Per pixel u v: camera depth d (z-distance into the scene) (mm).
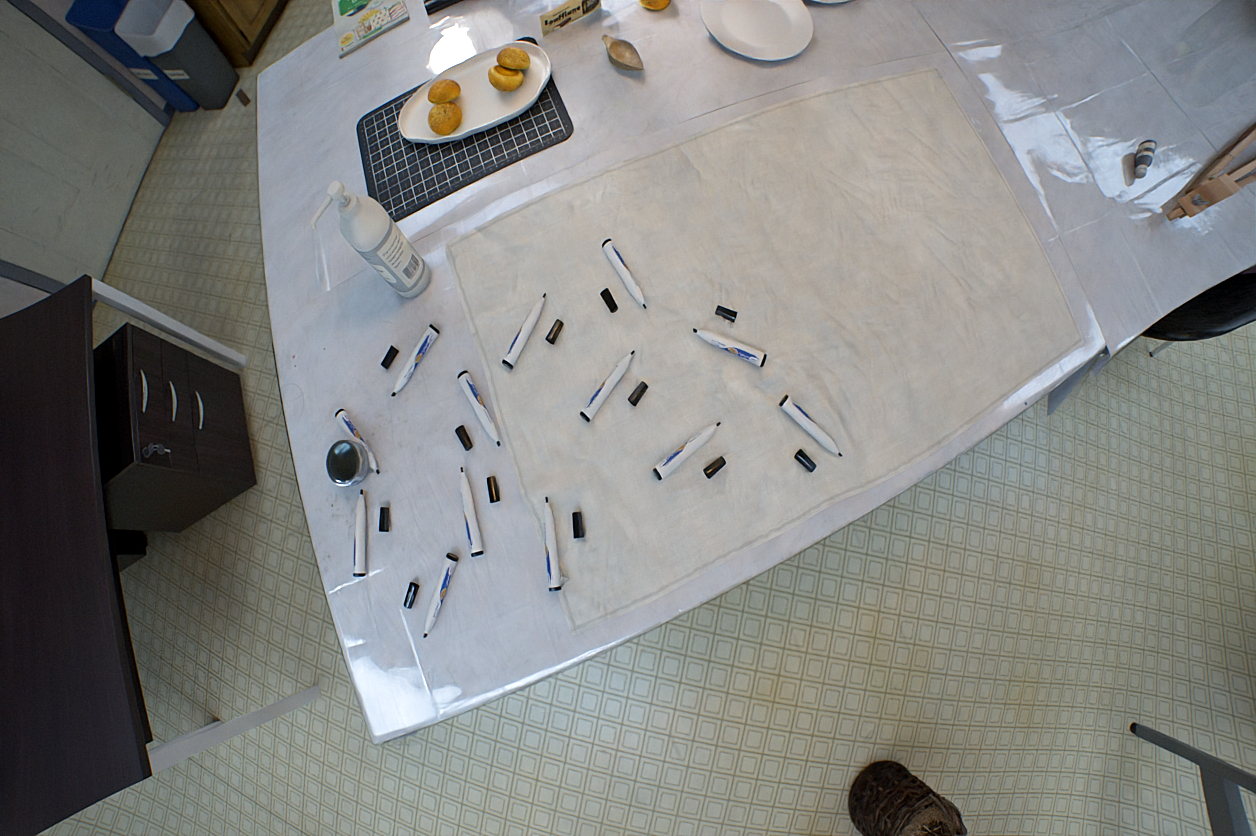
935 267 866
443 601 790
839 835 1346
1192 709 1338
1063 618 1426
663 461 801
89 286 939
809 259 872
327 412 849
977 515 1504
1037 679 1395
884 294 858
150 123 1819
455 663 773
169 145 1895
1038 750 1348
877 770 1318
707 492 808
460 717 1445
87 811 1373
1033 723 1368
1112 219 887
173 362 1226
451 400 846
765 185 899
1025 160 912
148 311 1150
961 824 966
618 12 985
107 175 1687
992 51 970
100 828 1361
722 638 1470
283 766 1411
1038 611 1437
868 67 949
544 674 768
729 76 947
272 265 906
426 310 875
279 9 1986
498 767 1417
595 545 799
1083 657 1394
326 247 906
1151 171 911
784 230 882
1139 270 864
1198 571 1421
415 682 769
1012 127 928
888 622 1460
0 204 1418
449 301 876
